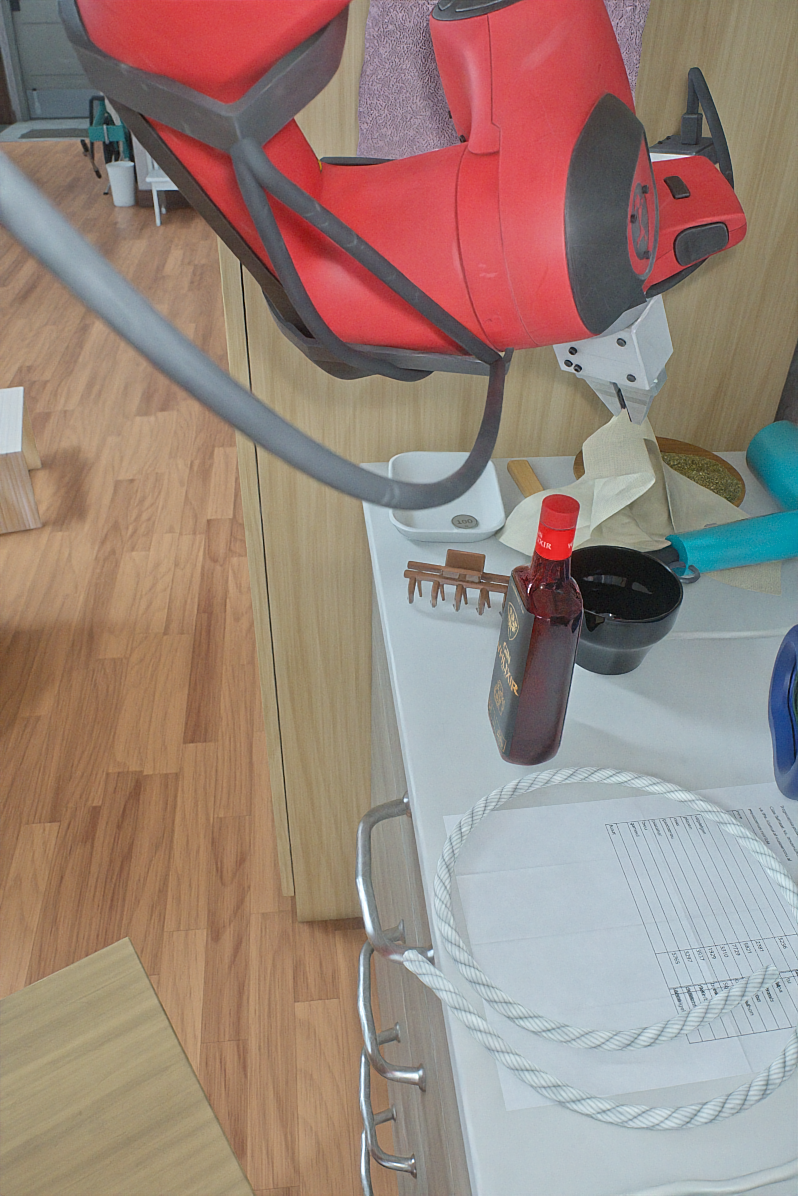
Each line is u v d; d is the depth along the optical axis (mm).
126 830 1525
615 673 611
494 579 656
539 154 351
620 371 555
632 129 371
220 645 1927
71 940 1353
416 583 697
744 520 673
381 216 380
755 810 521
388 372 415
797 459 743
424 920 604
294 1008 1278
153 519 2328
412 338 404
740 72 711
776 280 828
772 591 698
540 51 359
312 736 1135
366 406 861
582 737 567
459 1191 497
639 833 506
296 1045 1234
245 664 1880
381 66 606
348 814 1241
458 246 367
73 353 3229
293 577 977
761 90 721
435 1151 609
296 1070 1205
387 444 889
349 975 1322
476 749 557
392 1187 1089
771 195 777
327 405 855
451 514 771
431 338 402
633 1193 351
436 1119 593
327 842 1275
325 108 695
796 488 727
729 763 552
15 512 2237
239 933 1373
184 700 1787
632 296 388
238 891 1434
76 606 2024
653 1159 367
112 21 235
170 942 1357
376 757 994
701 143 539
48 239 120
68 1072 520
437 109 634
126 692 1801
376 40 597
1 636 1931
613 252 360
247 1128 1141
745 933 455
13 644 1911
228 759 1664
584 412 893
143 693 1800
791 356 880
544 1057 402
